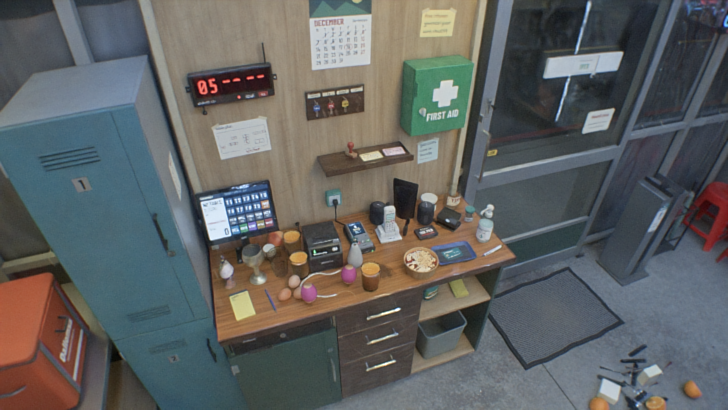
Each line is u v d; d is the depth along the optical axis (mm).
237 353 1587
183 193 1539
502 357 2417
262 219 1705
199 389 1807
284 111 1621
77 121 978
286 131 1677
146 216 1205
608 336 2513
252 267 1643
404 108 1761
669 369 2309
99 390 1341
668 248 3081
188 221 1516
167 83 1375
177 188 1423
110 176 1093
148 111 1179
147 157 1100
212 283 1715
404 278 1737
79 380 1338
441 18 1606
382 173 1983
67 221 1123
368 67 1631
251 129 1618
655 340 2475
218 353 1698
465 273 1767
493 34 1685
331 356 1836
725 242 3187
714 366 2305
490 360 2403
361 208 2071
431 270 1695
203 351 1659
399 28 1575
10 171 984
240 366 1655
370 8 1490
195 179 1630
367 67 1629
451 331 2169
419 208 1958
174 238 1286
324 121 1709
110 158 1064
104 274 1273
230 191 1639
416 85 1611
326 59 1552
